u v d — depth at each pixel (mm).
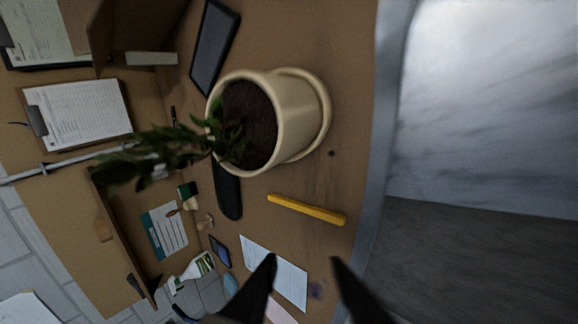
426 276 604
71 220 529
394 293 728
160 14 320
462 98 146
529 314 477
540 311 466
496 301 502
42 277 530
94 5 361
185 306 951
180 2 295
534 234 423
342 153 177
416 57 159
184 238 807
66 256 534
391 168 216
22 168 433
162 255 753
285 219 295
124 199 618
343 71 147
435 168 174
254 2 195
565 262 418
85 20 369
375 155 148
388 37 110
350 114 156
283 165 260
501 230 447
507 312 498
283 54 194
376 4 109
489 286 498
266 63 220
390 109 125
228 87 179
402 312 717
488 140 144
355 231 189
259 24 203
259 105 150
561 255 417
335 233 215
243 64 255
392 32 107
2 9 333
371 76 129
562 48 122
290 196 268
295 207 253
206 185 552
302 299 314
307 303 306
